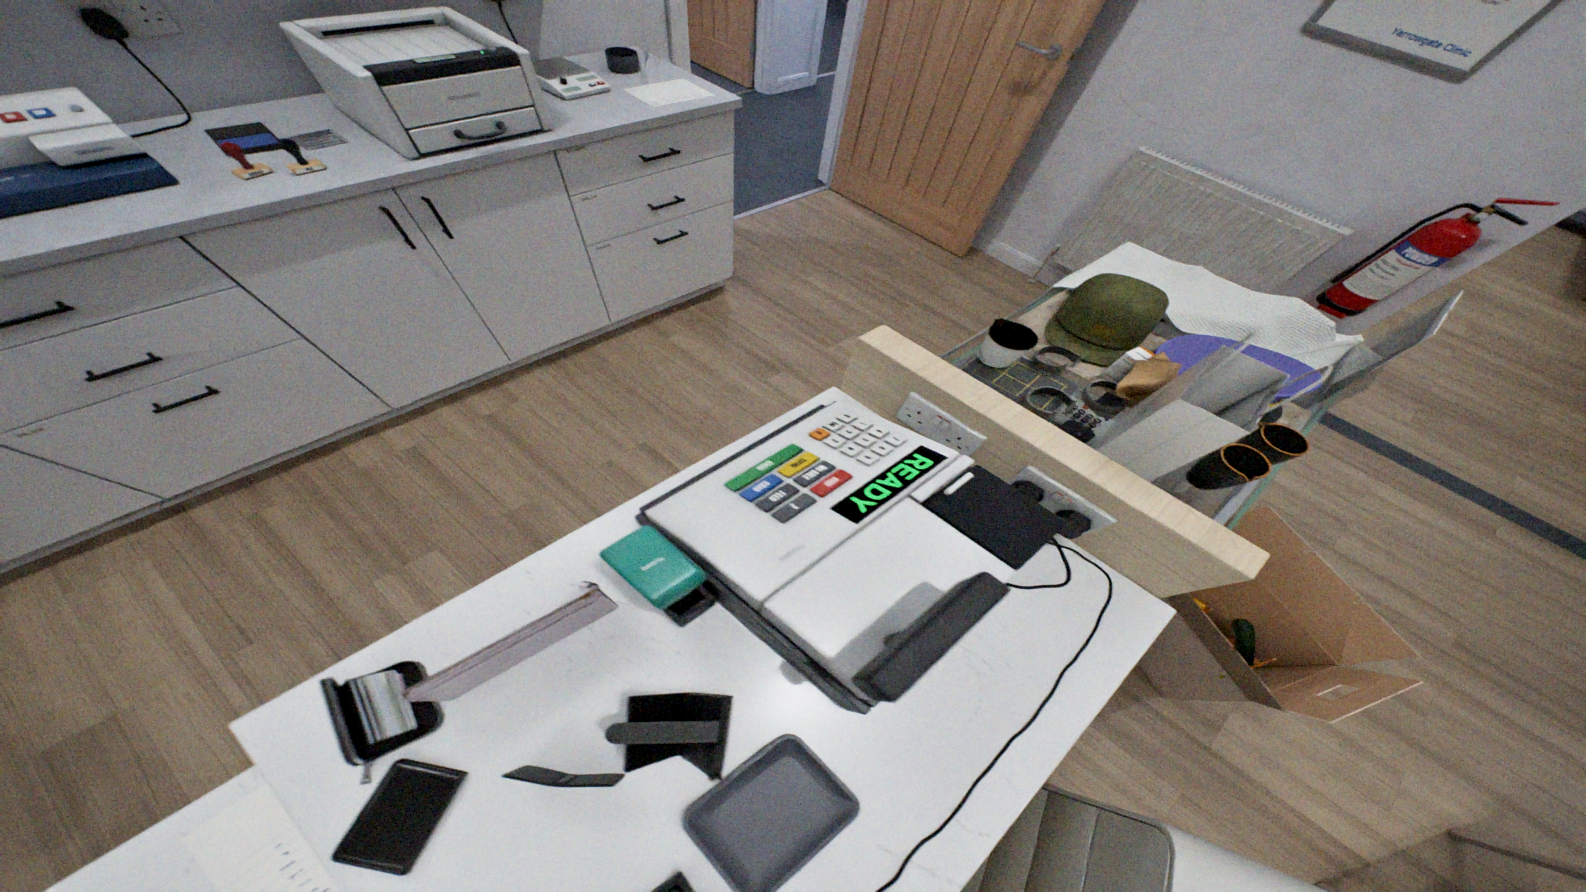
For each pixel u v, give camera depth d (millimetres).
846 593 552
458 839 542
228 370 1298
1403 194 1666
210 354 1245
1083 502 737
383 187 1181
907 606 551
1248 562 662
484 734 596
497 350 1784
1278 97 1693
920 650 396
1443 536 2016
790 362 2156
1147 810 1378
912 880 564
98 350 1106
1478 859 1399
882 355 811
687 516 628
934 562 584
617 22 1639
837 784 596
